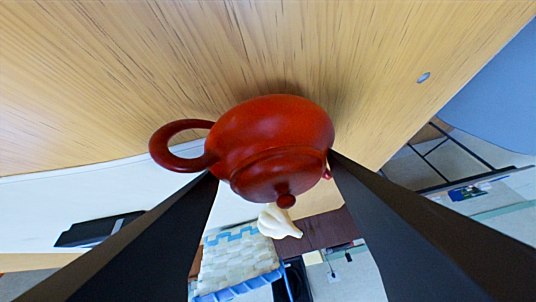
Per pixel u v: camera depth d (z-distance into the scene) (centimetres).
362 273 129.9
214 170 7.6
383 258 5.1
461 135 179.9
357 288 124.7
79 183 10.9
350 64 8.0
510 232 131.4
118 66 5.9
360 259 135.9
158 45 5.7
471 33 8.1
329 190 28.5
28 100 6.2
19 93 5.9
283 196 6.8
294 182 6.8
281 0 5.4
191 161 5.6
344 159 6.9
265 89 8.1
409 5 6.4
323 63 7.6
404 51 8.1
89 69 5.8
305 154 6.2
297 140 6.1
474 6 7.0
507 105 35.9
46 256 23.7
